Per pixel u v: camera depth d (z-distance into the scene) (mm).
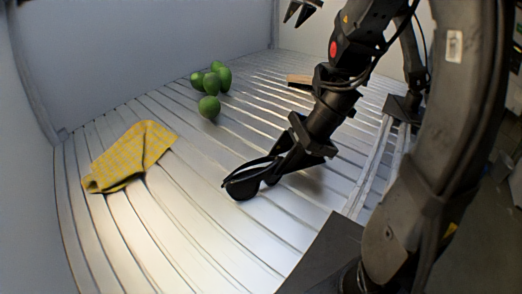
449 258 659
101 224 290
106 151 455
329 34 1019
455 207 76
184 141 515
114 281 209
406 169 112
